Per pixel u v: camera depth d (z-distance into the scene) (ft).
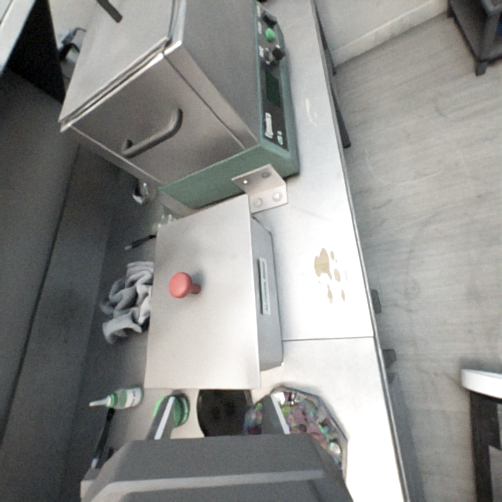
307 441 0.436
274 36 1.537
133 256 1.956
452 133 3.767
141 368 1.576
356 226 1.293
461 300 3.144
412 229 3.645
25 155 1.920
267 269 1.229
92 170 2.227
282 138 1.287
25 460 1.498
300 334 1.167
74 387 1.781
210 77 0.887
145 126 1.059
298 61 1.710
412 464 1.508
